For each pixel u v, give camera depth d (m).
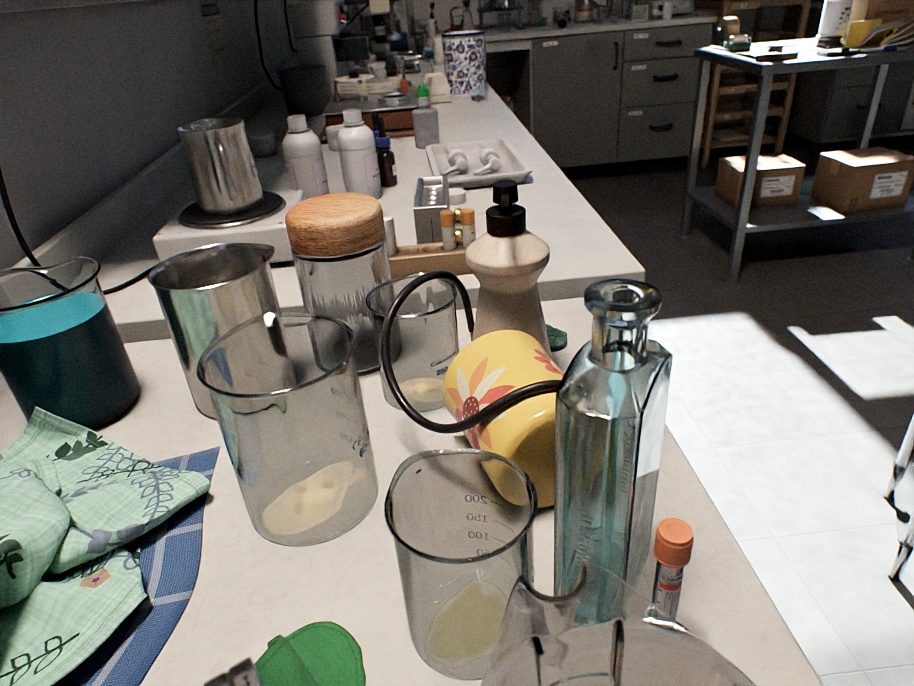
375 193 1.023
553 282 0.726
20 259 0.761
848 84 3.858
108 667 0.339
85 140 0.938
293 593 0.373
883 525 1.497
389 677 0.324
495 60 4.262
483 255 0.478
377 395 0.545
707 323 2.372
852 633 1.269
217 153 0.768
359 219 0.502
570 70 3.677
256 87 1.881
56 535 0.381
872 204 2.592
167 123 1.255
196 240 0.778
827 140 4.046
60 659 0.334
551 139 3.869
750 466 1.698
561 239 0.828
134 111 1.113
